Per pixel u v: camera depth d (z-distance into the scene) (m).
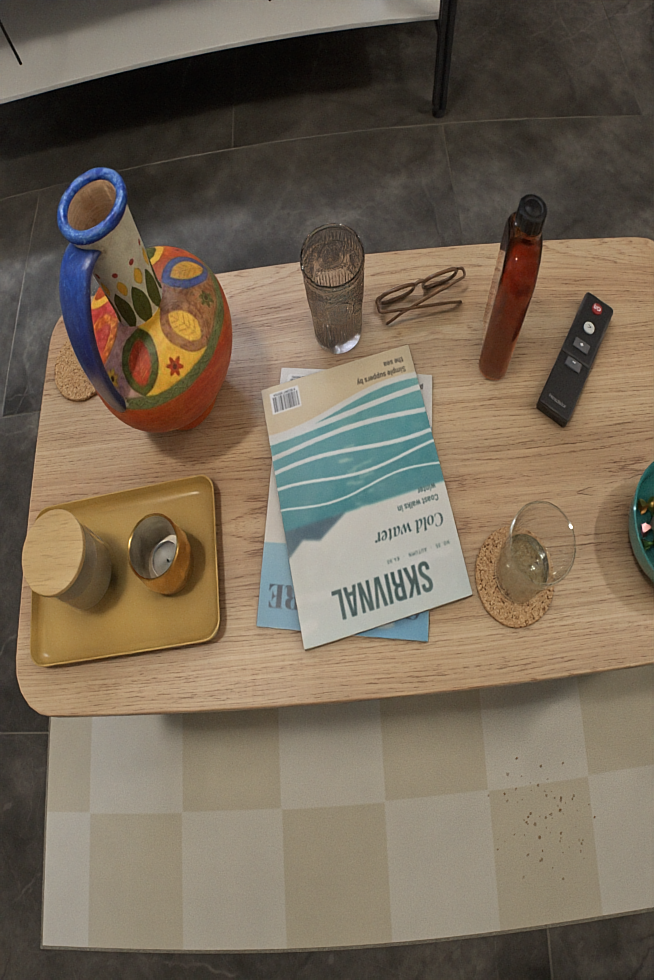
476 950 0.905
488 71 1.456
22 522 1.188
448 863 0.943
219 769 1.015
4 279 1.385
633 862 0.915
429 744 1.001
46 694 0.653
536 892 0.917
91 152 1.485
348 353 0.746
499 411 0.708
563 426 0.691
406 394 0.710
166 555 0.671
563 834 0.939
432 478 0.677
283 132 1.438
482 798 0.968
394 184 1.359
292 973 0.917
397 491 0.676
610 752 0.969
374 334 0.751
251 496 0.702
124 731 1.045
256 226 1.354
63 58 1.277
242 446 0.721
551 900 0.911
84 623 0.671
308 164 1.398
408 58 1.489
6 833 1.011
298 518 0.677
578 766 0.968
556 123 1.387
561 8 1.518
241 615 0.662
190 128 1.473
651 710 0.981
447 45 1.245
